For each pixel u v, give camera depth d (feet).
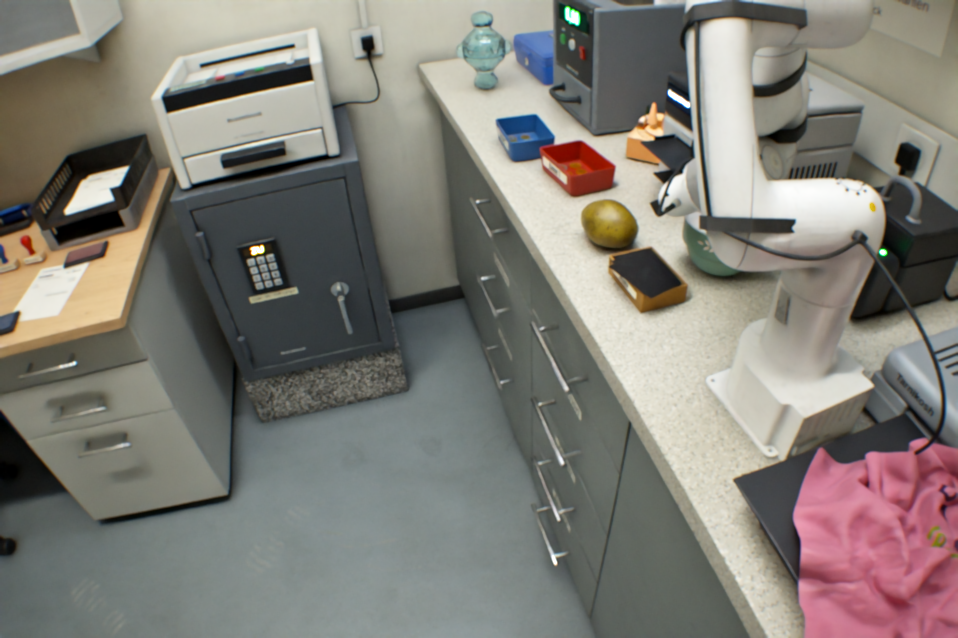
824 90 2.866
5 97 4.558
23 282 4.157
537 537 5.004
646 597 2.822
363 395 6.256
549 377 3.819
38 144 4.935
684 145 3.118
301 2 4.896
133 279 4.075
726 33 1.426
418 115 5.893
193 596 4.672
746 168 1.491
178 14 4.645
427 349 6.854
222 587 4.741
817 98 2.772
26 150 4.927
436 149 6.184
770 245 1.545
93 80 4.757
